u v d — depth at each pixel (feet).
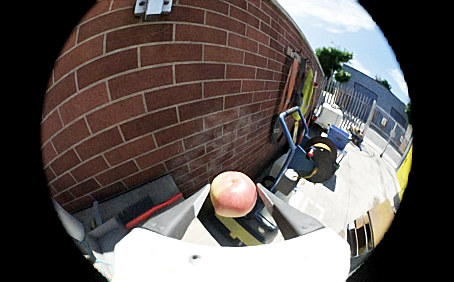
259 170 4.929
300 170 1.945
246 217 3.166
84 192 0.558
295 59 2.215
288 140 1.673
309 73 3.335
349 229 1.702
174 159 1.578
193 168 1.949
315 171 1.523
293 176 2.000
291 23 1.729
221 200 0.474
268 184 4.233
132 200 1.050
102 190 0.821
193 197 0.365
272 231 2.773
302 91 3.824
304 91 3.741
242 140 2.623
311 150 1.578
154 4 0.353
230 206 0.457
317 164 1.610
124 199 1.014
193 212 0.302
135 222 0.764
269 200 0.332
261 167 4.909
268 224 3.001
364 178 3.811
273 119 3.330
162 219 0.191
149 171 1.344
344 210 2.706
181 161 1.689
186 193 2.147
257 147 3.437
